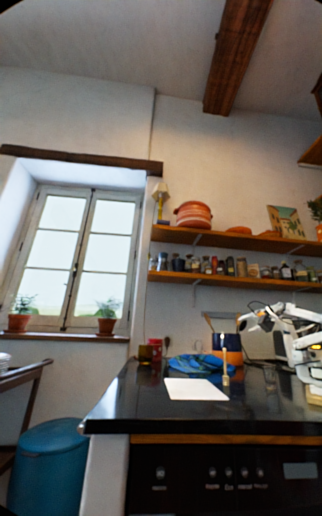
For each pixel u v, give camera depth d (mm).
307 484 368
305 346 574
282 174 1973
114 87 2006
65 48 1810
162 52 1797
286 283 1338
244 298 1465
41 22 1646
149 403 445
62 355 1144
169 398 483
